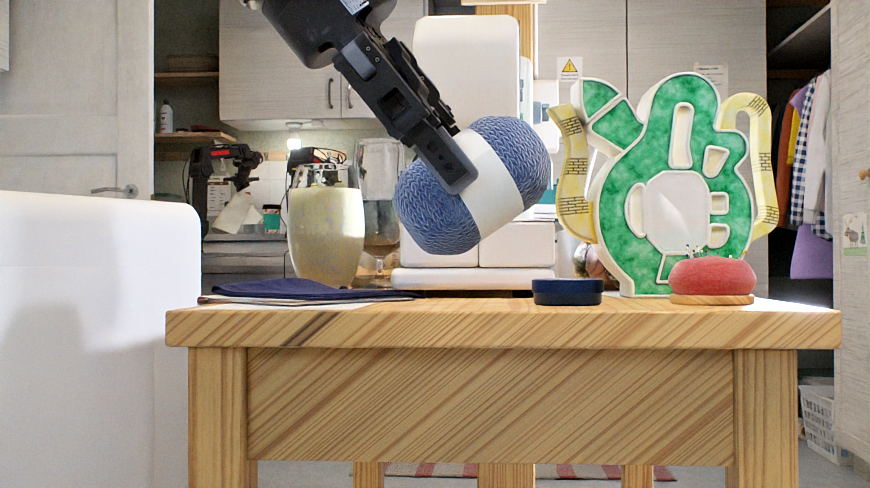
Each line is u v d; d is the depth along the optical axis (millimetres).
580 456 672
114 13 3063
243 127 4484
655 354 669
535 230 844
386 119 496
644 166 830
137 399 1360
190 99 4625
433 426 681
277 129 4557
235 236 3962
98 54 3058
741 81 3823
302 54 541
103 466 1306
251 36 4245
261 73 4239
